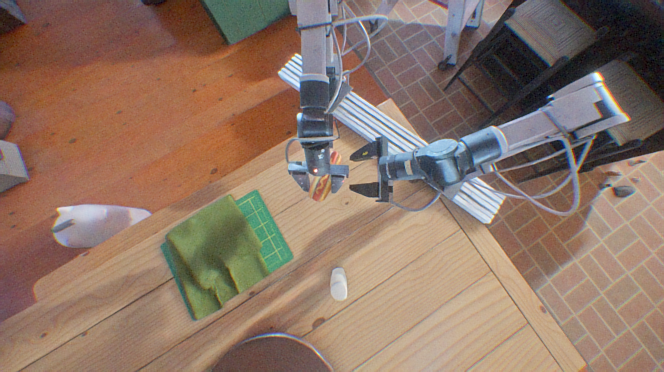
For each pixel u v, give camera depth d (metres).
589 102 0.367
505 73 1.653
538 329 0.713
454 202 0.797
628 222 1.525
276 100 1.720
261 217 0.784
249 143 1.648
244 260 0.750
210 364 0.694
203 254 0.749
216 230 0.764
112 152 1.635
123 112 1.701
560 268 1.465
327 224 0.782
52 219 1.536
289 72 0.872
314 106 0.439
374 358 0.697
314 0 0.410
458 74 1.531
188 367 0.692
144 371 0.690
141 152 1.635
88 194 1.571
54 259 1.481
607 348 1.369
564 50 1.065
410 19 1.873
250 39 1.835
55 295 0.736
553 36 1.074
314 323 0.717
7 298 1.433
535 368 0.690
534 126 0.386
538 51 1.089
